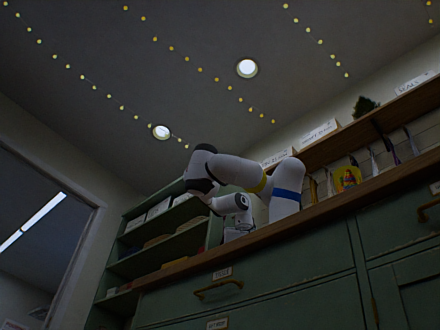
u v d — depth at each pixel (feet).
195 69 7.539
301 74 7.381
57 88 8.187
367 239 2.265
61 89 8.200
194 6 6.540
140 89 8.029
